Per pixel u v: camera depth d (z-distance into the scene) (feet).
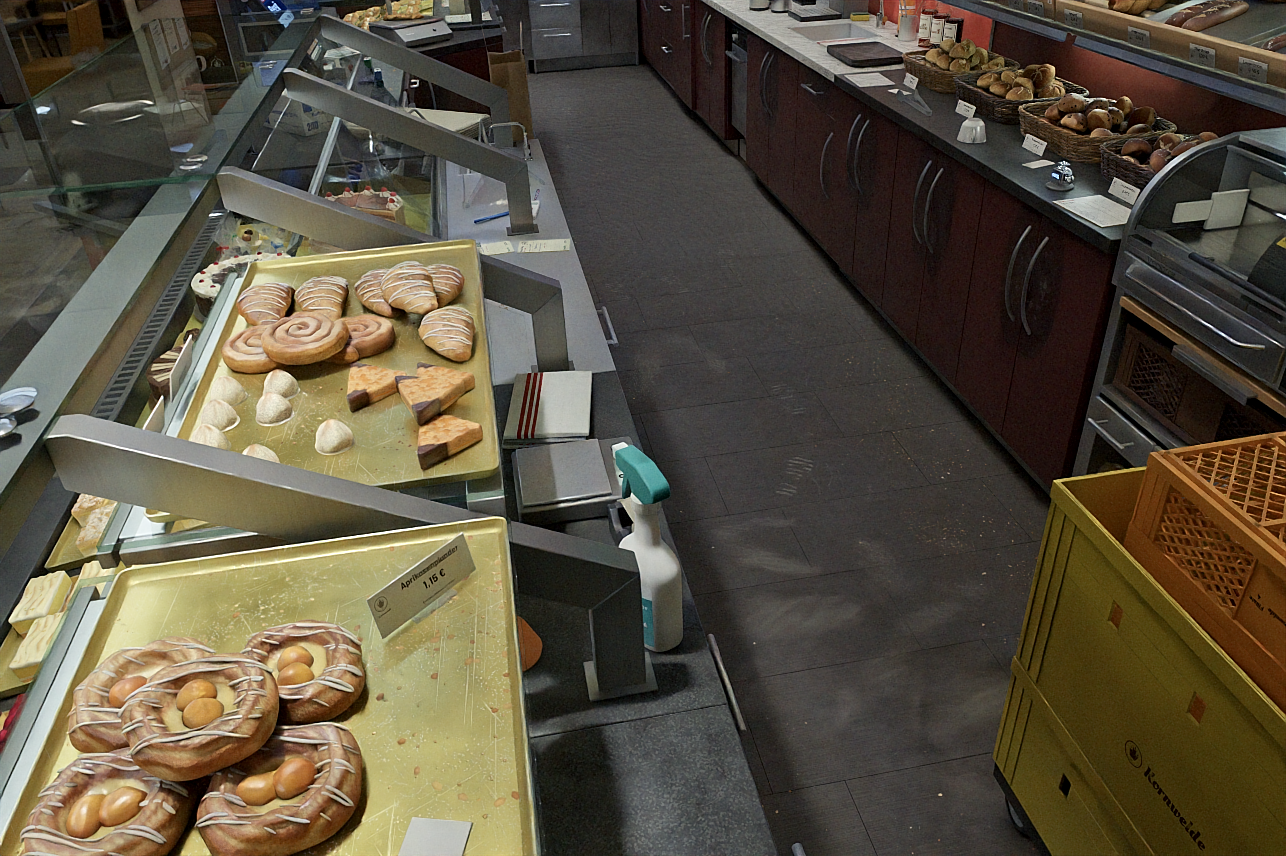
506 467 5.215
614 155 20.647
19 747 2.557
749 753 7.250
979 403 10.537
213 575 3.060
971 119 10.312
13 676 4.511
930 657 8.003
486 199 9.057
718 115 20.311
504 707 2.547
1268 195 7.445
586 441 5.156
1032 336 9.304
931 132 10.721
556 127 22.788
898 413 11.285
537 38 27.363
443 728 2.498
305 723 2.483
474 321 4.580
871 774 7.048
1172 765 4.554
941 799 6.847
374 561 3.087
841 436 10.915
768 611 8.545
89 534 5.166
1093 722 5.173
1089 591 5.047
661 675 3.893
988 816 6.716
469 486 3.498
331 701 2.508
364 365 4.097
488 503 3.438
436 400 3.687
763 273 14.939
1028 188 9.004
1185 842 4.534
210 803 2.199
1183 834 4.541
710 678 3.869
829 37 16.661
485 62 16.826
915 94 11.900
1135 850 4.945
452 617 2.851
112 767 2.320
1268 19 7.682
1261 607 4.304
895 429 10.994
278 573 3.055
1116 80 11.069
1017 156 9.848
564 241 8.039
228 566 3.088
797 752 7.240
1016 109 10.709
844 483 10.143
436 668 2.679
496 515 3.471
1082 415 8.786
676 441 10.963
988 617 8.372
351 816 2.284
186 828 2.274
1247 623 4.401
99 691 2.524
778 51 15.867
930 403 11.447
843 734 7.366
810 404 11.539
